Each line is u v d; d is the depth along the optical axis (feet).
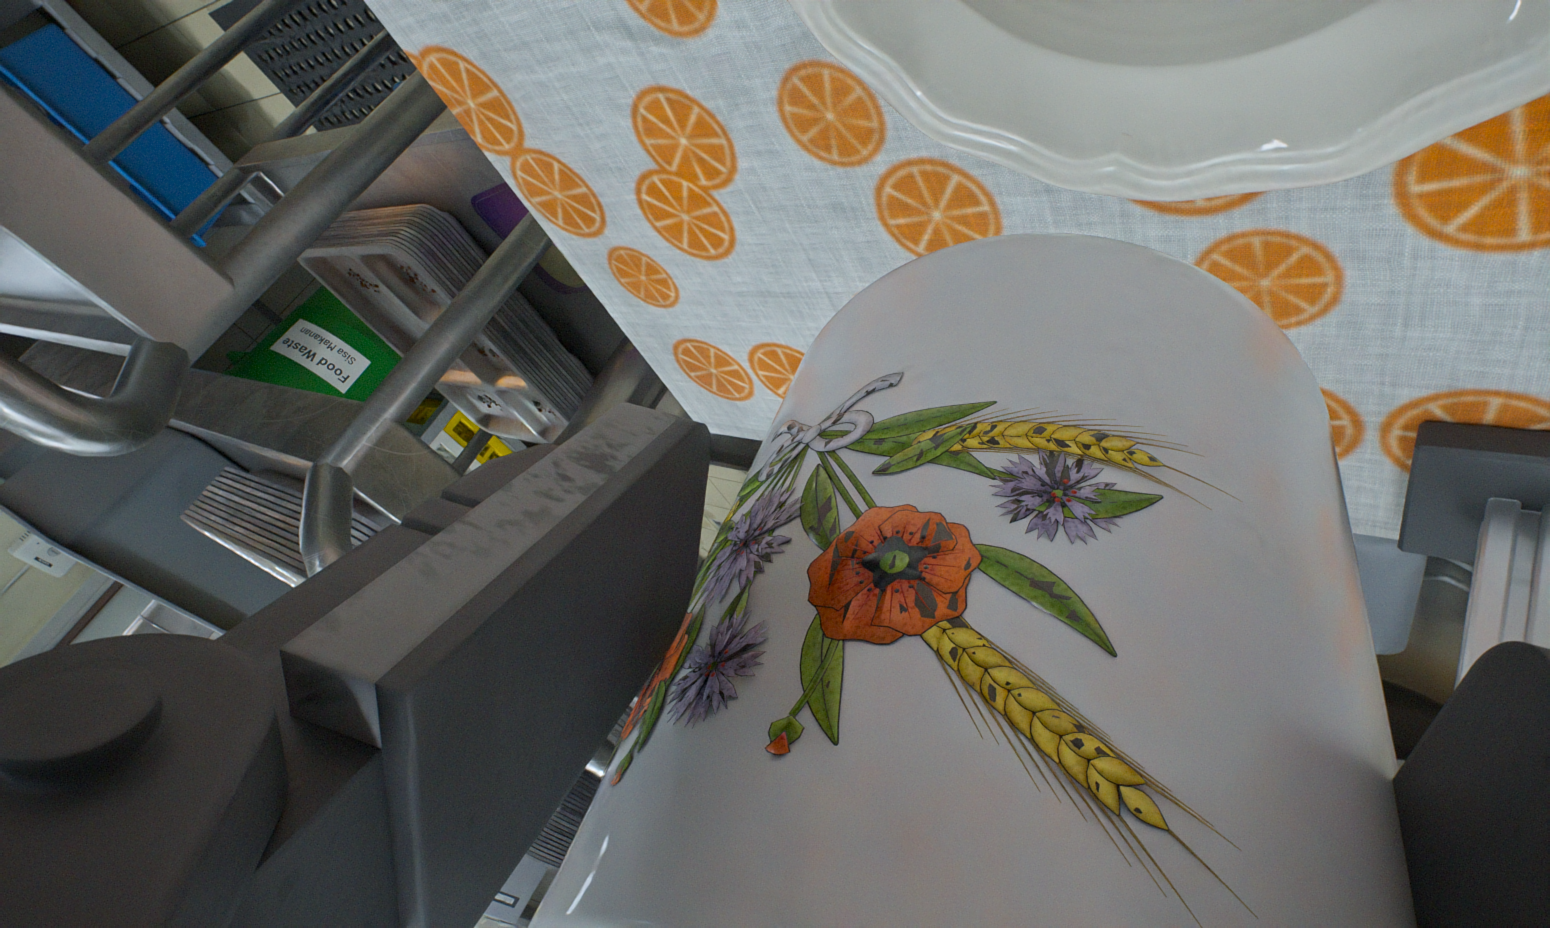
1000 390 0.254
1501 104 0.483
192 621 3.088
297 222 1.471
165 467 2.518
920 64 0.649
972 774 0.174
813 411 0.297
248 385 1.969
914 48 0.644
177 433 2.623
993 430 0.242
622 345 2.919
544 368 3.380
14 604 15.246
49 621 15.424
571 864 0.219
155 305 1.326
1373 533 1.009
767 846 0.175
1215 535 0.221
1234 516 0.228
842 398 0.287
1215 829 0.170
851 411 0.276
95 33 5.705
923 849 0.165
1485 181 0.632
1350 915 0.173
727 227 1.101
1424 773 0.203
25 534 15.066
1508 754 0.178
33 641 15.284
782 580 0.234
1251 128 0.575
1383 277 0.733
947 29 0.631
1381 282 0.738
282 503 2.106
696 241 1.159
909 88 0.662
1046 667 0.189
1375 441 0.890
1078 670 0.189
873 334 0.307
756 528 0.264
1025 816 0.167
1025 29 0.615
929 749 0.179
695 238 1.154
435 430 8.042
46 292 1.782
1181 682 0.190
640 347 1.500
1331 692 0.209
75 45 5.716
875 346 0.300
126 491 2.459
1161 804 0.171
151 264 1.313
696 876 0.178
